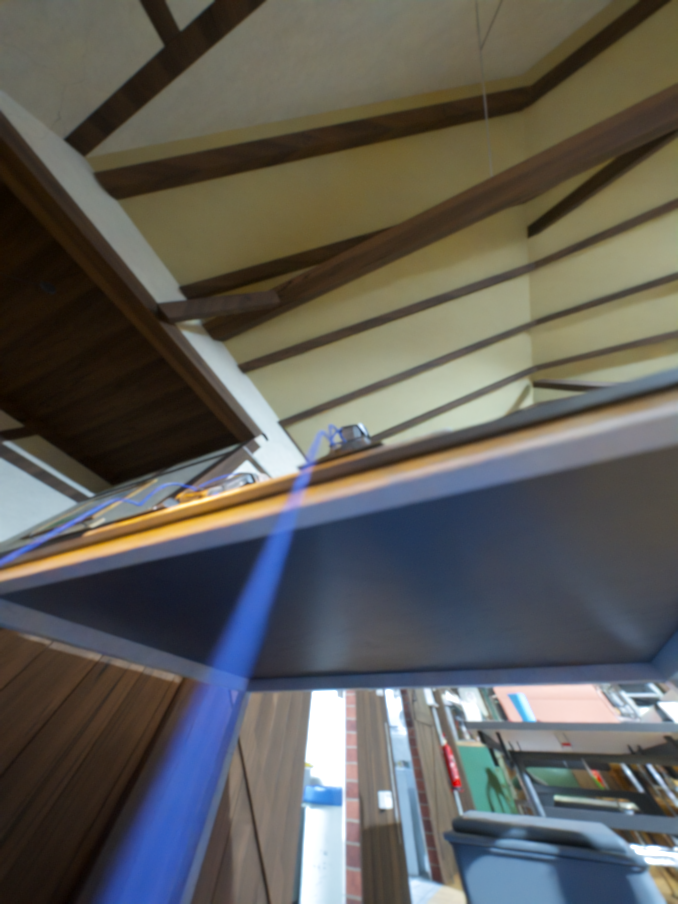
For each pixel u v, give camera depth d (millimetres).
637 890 454
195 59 1535
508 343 3843
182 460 2681
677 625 463
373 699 2123
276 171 2180
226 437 2484
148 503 1336
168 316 1669
